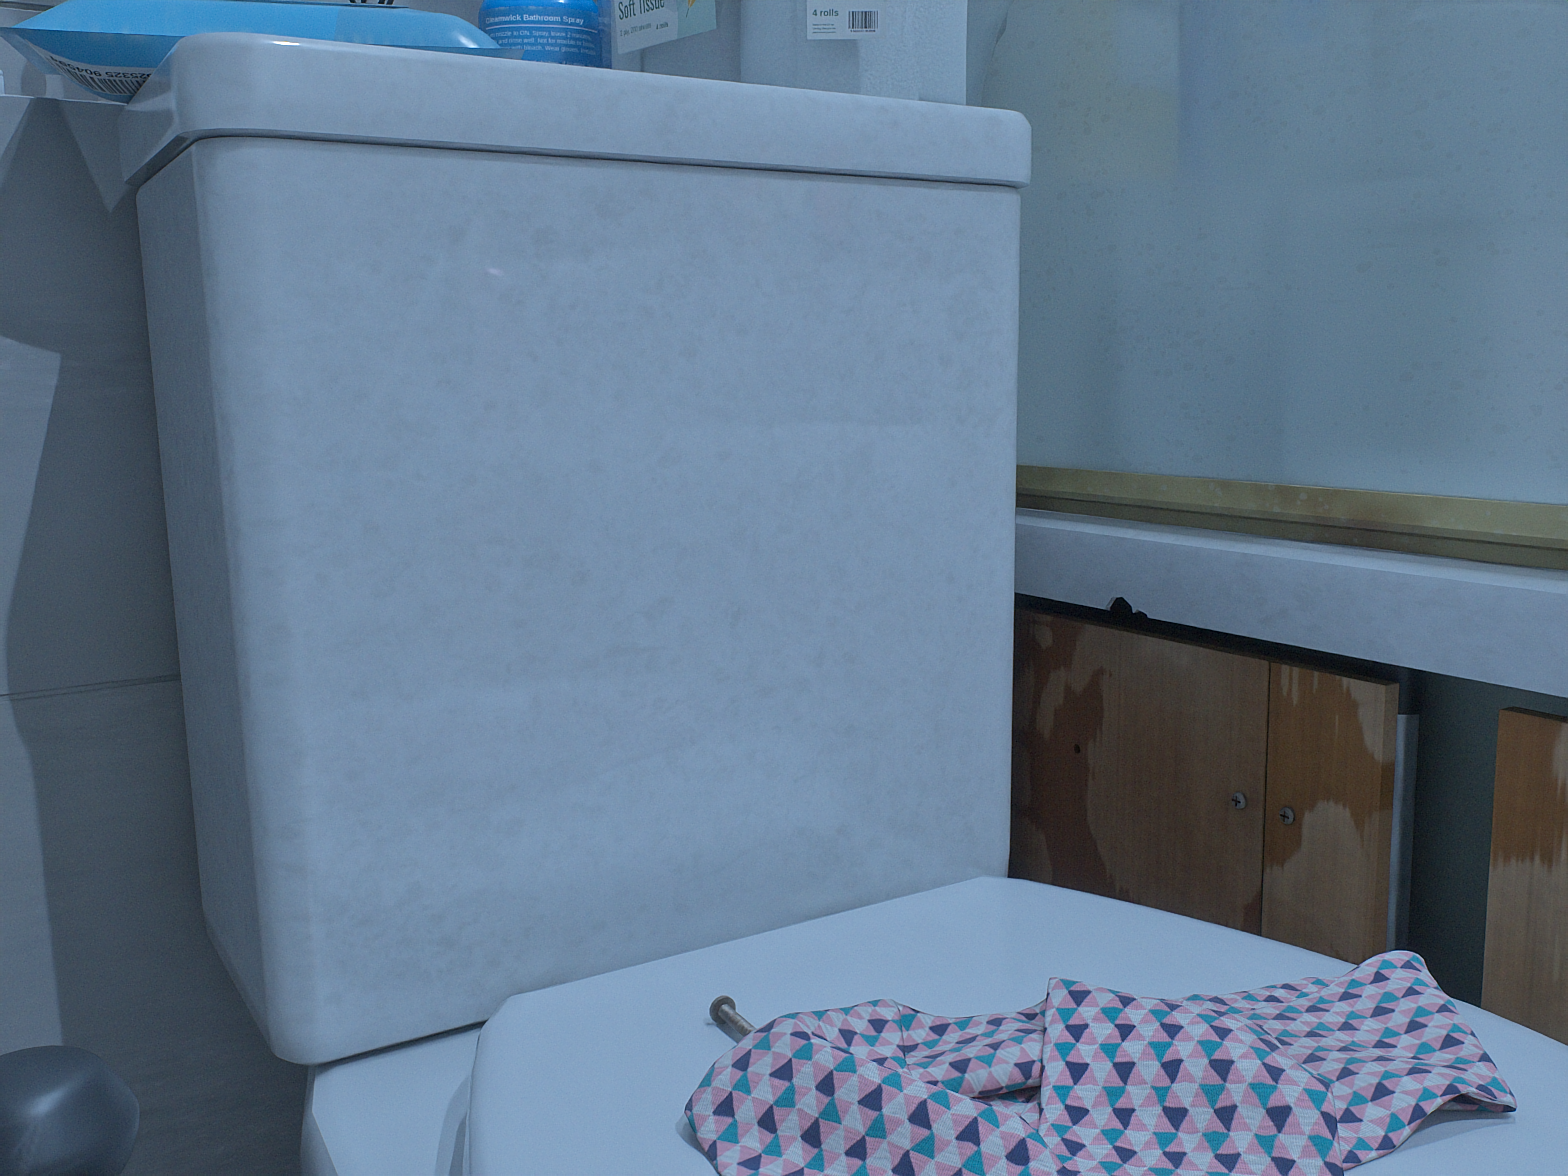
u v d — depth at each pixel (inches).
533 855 23.01
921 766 27.02
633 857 23.98
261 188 19.56
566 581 22.69
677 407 23.32
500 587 22.12
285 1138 29.02
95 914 26.59
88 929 26.56
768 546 24.59
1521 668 25.66
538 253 21.74
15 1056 14.98
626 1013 19.88
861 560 25.67
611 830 23.70
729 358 23.71
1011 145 26.00
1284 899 31.64
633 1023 19.57
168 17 22.03
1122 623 37.42
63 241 24.99
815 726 25.61
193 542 23.06
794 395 24.47
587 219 22.08
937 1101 15.79
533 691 22.63
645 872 24.15
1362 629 28.43
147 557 26.32
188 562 23.71
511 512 22.05
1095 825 36.66
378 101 20.02
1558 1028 26.45
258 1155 28.77
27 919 25.99
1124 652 35.18
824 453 24.95
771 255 23.88
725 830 24.88
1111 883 36.35
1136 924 22.78
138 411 25.95
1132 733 35.20
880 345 25.28
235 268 19.66
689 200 22.95
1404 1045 18.20
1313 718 30.51
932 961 21.43
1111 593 34.36
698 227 23.10
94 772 26.29
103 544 25.91
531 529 22.26
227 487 20.33
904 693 26.58
